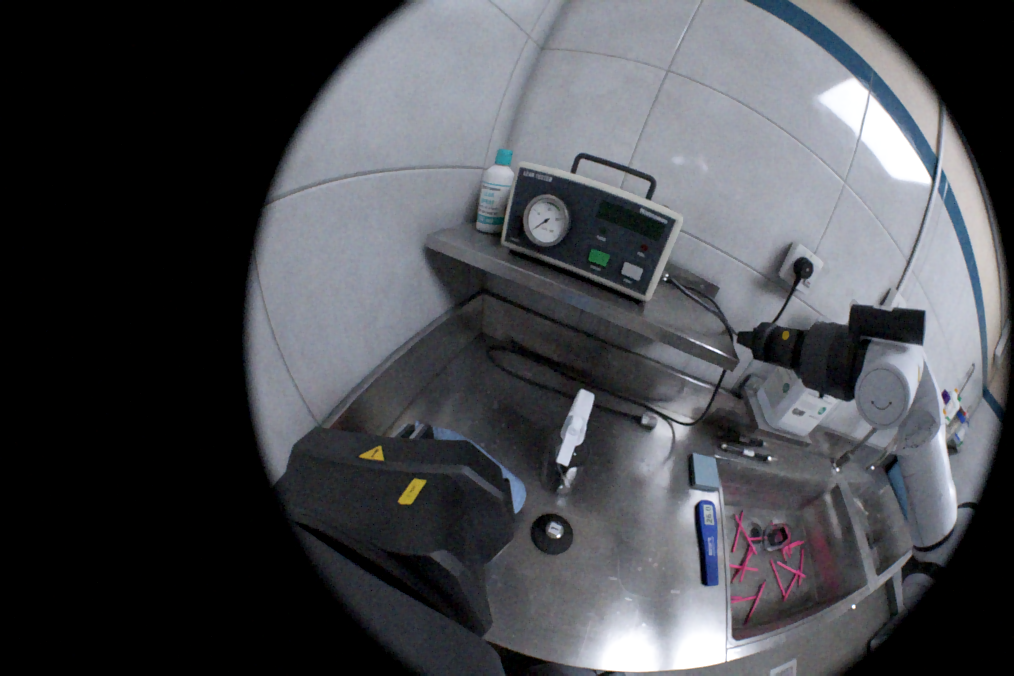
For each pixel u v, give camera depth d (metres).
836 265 0.428
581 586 0.257
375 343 0.258
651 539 0.361
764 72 0.264
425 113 0.176
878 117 0.214
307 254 0.093
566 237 0.300
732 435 0.644
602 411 0.581
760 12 0.171
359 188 0.140
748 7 0.171
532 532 0.298
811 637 0.469
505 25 0.167
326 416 0.152
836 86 0.222
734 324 0.541
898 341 0.141
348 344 0.197
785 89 0.272
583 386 0.625
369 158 0.132
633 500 0.420
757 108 0.312
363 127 0.097
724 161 0.382
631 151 0.398
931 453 0.085
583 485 0.412
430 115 0.187
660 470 0.499
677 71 0.301
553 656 0.144
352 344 0.205
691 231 0.459
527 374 0.580
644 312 0.328
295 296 0.087
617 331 0.589
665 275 0.353
